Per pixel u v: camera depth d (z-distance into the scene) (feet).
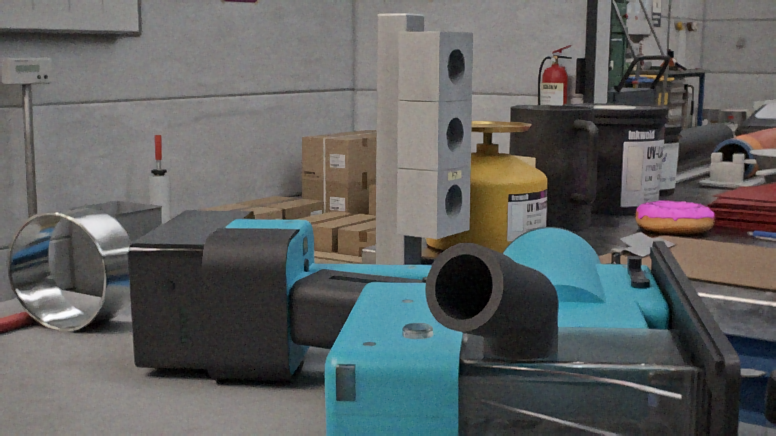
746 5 41.073
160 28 17.480
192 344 2.020
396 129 3.911
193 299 2.002
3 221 15.255
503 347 1.448
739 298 3.464
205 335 1.973
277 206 18.250
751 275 3.765
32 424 1.799
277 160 20.375
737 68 41.568
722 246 4.318
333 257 16.676
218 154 18.951
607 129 5.136
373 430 1.481
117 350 2.239
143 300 2.014
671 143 5.820
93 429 1.777
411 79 3.780
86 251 15.946
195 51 18.217
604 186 5.193
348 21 21.905
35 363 2.144
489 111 20.601
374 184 19.274
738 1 41.217
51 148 15.848
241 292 1.948
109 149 16.800
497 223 4.107
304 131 21.003
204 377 2.060
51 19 15.573
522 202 4.124
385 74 3.906
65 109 15.998
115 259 2.359
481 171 4.136
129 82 17.021
